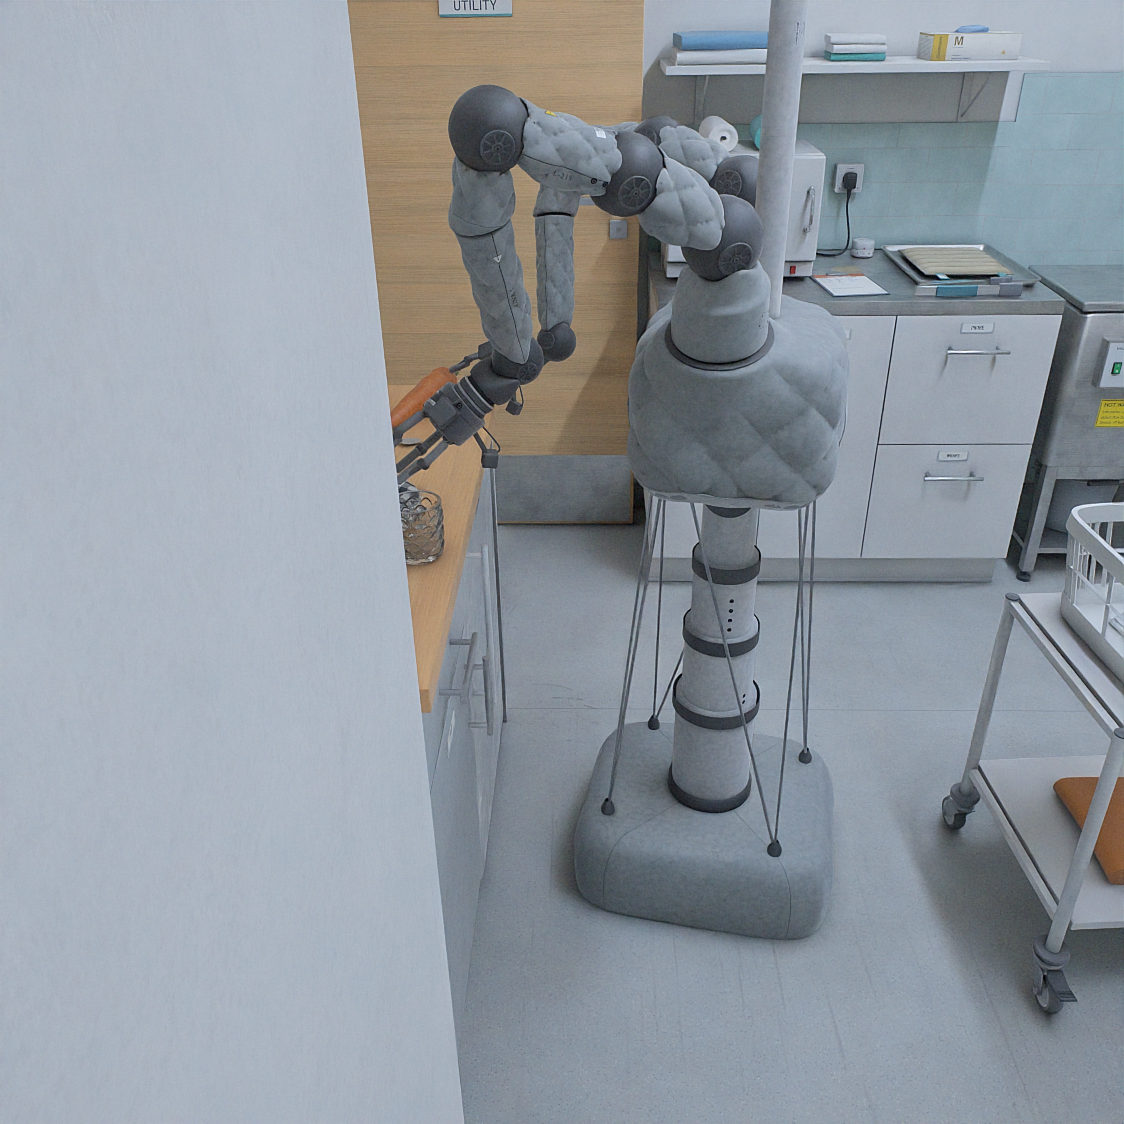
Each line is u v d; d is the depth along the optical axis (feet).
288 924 0.647
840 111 9.956
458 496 5.670
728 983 6.381
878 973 6.431
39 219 0.356
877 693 8.923
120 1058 0.418
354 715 0.825
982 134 10.006
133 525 0.429
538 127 4.013
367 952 0.874
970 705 8.761
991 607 10.102
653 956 6.564
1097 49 9.636
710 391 5.016
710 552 6.047
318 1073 0.718
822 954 6.561
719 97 9.921
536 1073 5.875
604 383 10.857
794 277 9.637
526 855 7.332
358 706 0.839
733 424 5.131
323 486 0.730
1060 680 9.052
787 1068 5.882
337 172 0.769
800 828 6.714
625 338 10.608
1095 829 5.574
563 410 11.019
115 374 0.413
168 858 0.464
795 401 5.039
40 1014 0.357
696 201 4.376
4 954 0.335
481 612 6.820
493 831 7.542
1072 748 8.262
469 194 4.128
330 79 0.748
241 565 0.560
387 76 9.434
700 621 6.276
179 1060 0.477
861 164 10.057
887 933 6.697
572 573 10.781
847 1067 5.882
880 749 8.281
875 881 7.081
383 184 9.908
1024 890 6.995
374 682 0.900
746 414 5.096
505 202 4.190
